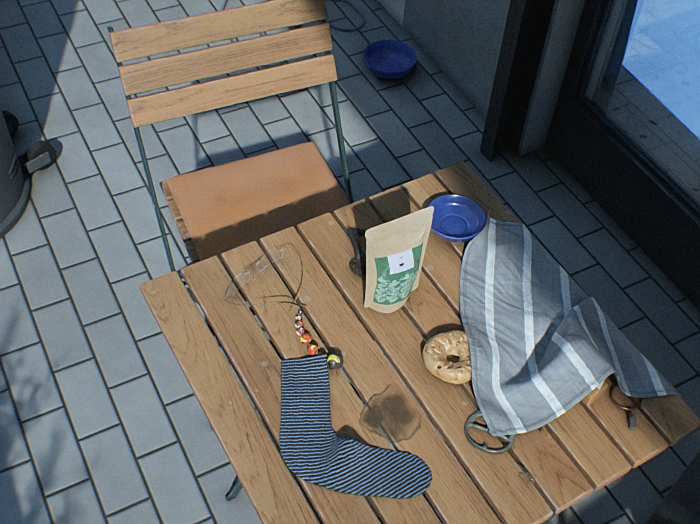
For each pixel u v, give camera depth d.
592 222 2.449
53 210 2.354
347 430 1.165
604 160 2.404
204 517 1.820
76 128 2.570
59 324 2.114
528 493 1.121
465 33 2.655
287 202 1.743
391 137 2.630
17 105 2.620
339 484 1.107
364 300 1.309
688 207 2.196
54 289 2.182
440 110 2.726
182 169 2.486
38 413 1.954
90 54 2.801
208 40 1.631
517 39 2.255
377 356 1.245
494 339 1.268
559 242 2.392
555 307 1.279
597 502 1.897
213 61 1.648
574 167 2.540
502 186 2.521
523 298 1.324
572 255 2.363
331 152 2.571
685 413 1.213
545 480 1.134
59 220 2.332
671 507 1.701
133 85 1.605
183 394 2.009
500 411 1.192
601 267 2.341
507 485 1.126
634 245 2.402
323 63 1.738
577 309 1.259
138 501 1.834
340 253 1.367
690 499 1.636
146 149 2.531
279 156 1.833
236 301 1.294
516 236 1.403
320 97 2.732
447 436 1.168
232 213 1.717
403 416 1.183
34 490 1.836
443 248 1.387
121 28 2.901
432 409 1.193
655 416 1.207
